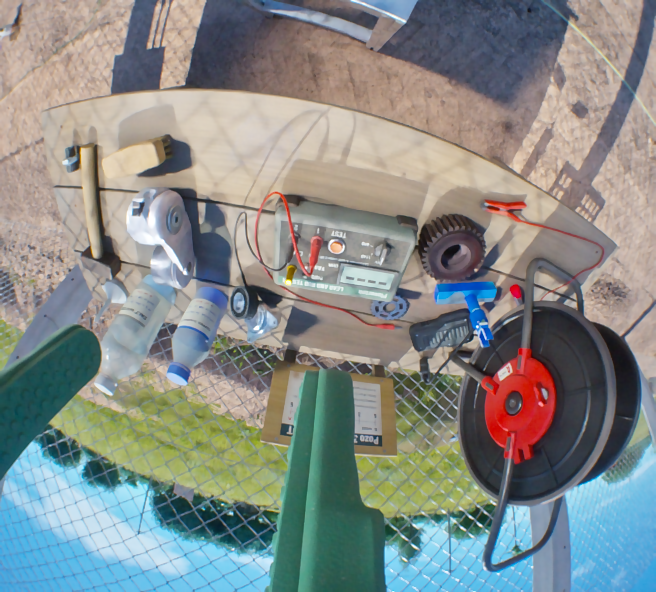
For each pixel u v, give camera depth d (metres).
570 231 0.348
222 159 0.328
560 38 0.417
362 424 0.523
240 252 0.436
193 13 0.503
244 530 27.325
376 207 0.369
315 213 0.336
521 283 0.438
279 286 0.483
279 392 0.537
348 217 0.341
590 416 0.212
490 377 0.411
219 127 0.297
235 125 0.296
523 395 0.319
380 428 0.523
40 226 1.086
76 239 0.423
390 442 0.504
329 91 0.731
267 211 0.388
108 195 0.358
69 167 0.284
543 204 0.328
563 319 0.304
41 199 0.953
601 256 0.368
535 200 0.326
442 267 0.376
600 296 1.139
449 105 0.718
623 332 1.450
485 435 0.392
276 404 0.516
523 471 0.281
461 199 0.346
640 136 0.520
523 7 0.387
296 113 0.286
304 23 0.568
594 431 0.196
